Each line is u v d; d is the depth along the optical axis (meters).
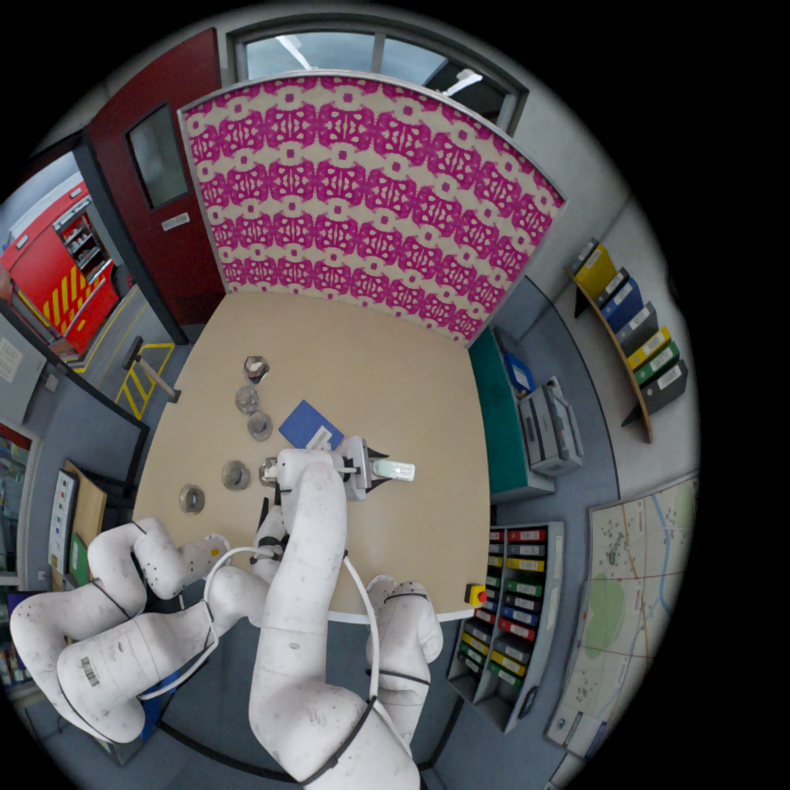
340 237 0.619
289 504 0.291
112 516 0.599
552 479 0.696
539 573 0.637
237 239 0.651
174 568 0.284
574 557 0.405
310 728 0.064
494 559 0.942
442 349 0.873
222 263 0.766
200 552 0.402
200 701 0.736
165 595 0.251
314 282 0.847
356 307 0.918
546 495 0.750
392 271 0.701
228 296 0.927
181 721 0.593
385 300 0.848
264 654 0.136
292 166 0.367
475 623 0.932
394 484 0.646
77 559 0.399
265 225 0.595
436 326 0.876
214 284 1.109
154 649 0.112
